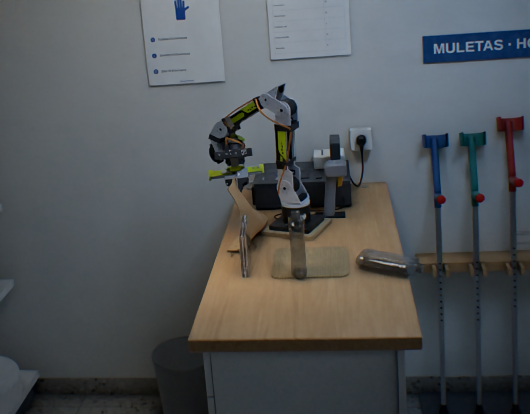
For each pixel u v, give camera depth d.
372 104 3.039
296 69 3.050
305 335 1.962
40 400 3.508
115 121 3.205
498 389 3.235
